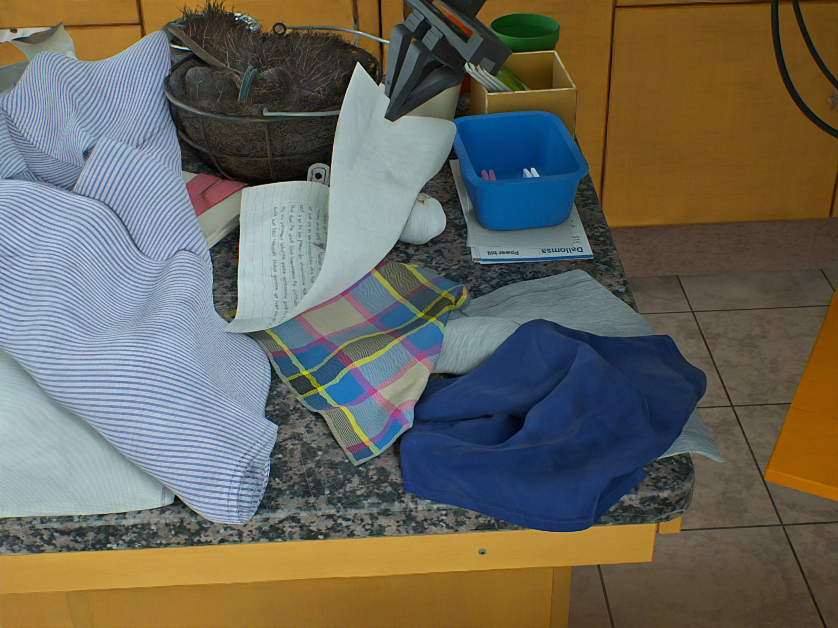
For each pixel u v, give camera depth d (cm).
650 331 101.3
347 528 85.6
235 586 126.1
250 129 114.4
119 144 109.0
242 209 111.6
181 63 124.9
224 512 80.4
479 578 127.3
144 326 90.1
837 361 101.6
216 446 82.0
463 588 128.0
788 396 239.6
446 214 118.7
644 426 87.7
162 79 121.0
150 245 103.7
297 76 120.3
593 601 196.4
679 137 250.8
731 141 252.0
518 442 85.7
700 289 272.1
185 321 91.2
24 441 90.6
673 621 192.6
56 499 85.2
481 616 130.5
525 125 123.1
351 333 100.6
